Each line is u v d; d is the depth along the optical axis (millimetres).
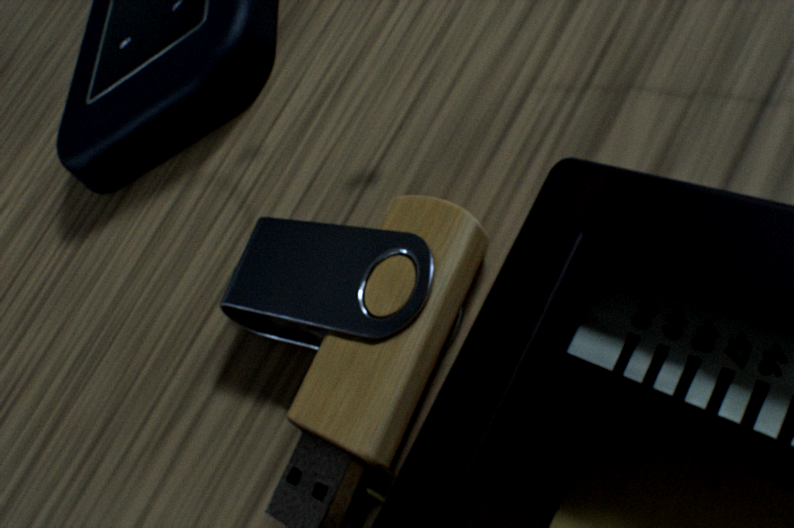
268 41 207
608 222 101
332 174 177
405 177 164
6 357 214
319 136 186
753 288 88
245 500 146
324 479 128
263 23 207
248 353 164
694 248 93
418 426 134
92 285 208
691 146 131
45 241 233
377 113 178
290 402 152
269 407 154
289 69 206
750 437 92
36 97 287
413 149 166
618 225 100
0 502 186
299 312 145
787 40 131
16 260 237
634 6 152
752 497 99
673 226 96
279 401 153
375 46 190
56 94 278
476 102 163
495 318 103
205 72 198
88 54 239
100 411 181
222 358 168
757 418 88
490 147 155
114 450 173
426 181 160
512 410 99
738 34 136
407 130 170
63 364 198
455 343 138
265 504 143
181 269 190
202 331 175
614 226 100
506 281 105
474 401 99
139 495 162
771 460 92
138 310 192
